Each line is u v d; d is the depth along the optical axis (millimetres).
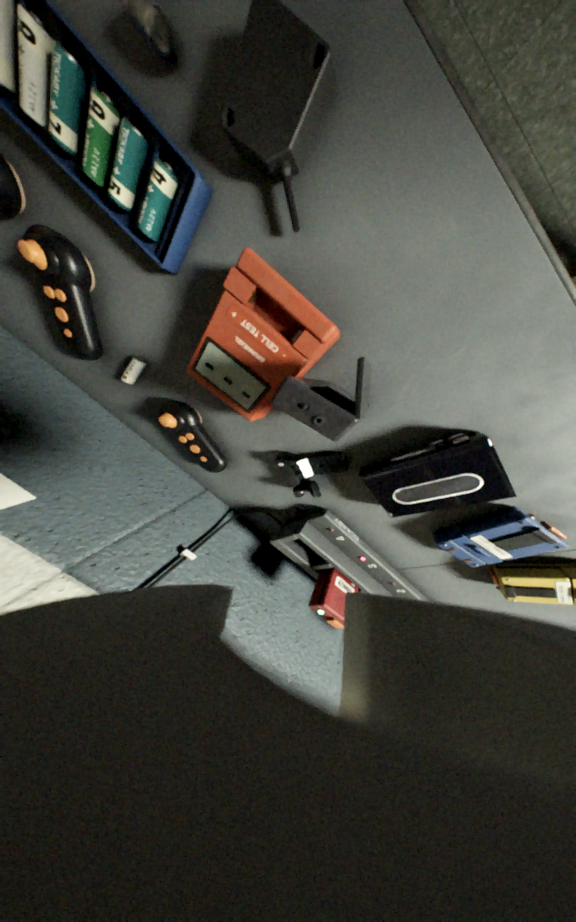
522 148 530
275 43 110
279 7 104
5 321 301
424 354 176
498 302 147
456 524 259
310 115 121
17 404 269
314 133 130
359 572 323
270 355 185
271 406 232
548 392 166
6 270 254
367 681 50
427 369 182
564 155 519
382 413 214
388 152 127
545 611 298
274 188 149
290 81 114
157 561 272
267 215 158
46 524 226
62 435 283
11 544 204
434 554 302
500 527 218
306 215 152
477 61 488
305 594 398
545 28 448
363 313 174
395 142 124
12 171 188
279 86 116
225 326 183
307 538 289
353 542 308
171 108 143
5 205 196
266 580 360
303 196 147
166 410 262
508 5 447
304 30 105
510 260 136
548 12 439
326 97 120
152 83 140
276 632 321
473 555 251
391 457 218
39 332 293
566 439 180
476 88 506
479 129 115
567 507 210
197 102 138
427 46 106
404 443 224
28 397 282
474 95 511
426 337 170
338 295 172
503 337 156
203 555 315
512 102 502
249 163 146
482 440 174
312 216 151
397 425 216
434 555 303
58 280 211
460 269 144
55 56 135
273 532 396
